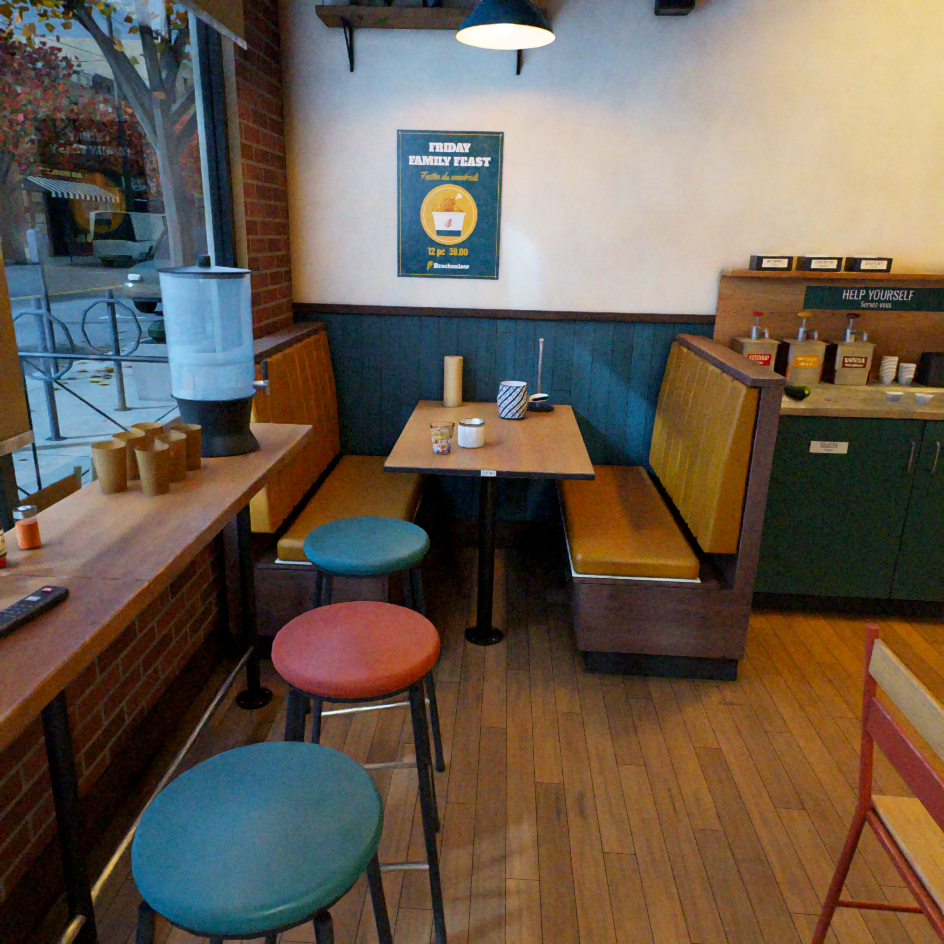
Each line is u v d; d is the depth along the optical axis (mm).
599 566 2663
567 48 3224
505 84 3275
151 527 1569
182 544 1489
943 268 3398
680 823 2105
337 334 3626
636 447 3708
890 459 3053
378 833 1140
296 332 3222
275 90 3235
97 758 1992
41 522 1582
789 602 3328
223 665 2799
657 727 2508
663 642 2732
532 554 3836
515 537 3871
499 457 2764
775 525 3159
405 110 3326
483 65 3259
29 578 1334
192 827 1126
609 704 2623
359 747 2373
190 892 1022
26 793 1700
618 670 2798
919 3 3117
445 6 3204
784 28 3163
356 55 3275
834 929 1807
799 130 3268
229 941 1732
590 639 2745
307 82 3316
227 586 2762
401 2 3208
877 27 3147
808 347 3347
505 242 3462
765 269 3297
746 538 2600
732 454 2523
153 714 2284
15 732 984
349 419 3745
